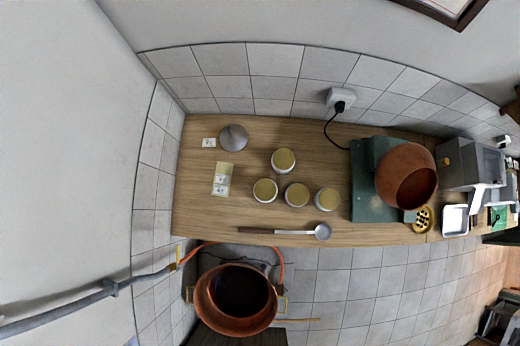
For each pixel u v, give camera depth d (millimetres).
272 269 1174
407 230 810
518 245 909
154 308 646
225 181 870
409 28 327
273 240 828
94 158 403
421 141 876
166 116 749
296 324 1514
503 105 418
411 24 313
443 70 418
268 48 489
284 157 788
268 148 889
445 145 766
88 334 293
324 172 866
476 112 540
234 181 870
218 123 914
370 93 636
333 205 754
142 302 572
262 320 930
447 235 759
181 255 959
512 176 577
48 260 243
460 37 276
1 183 148
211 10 366
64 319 237
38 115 222
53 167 276
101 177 433
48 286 225
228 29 430
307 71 574
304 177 865
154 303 653
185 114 931
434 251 1557
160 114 701
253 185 866
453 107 572
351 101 652
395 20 320
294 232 803
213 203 858
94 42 318
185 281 996
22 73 158
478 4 148
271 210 847
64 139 301
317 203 787
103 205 441
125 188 540
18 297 138
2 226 143
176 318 834
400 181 566
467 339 1265
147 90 600
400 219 759
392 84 556
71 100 302
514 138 584
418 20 294
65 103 286
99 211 425
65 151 307
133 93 527
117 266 479
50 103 246
